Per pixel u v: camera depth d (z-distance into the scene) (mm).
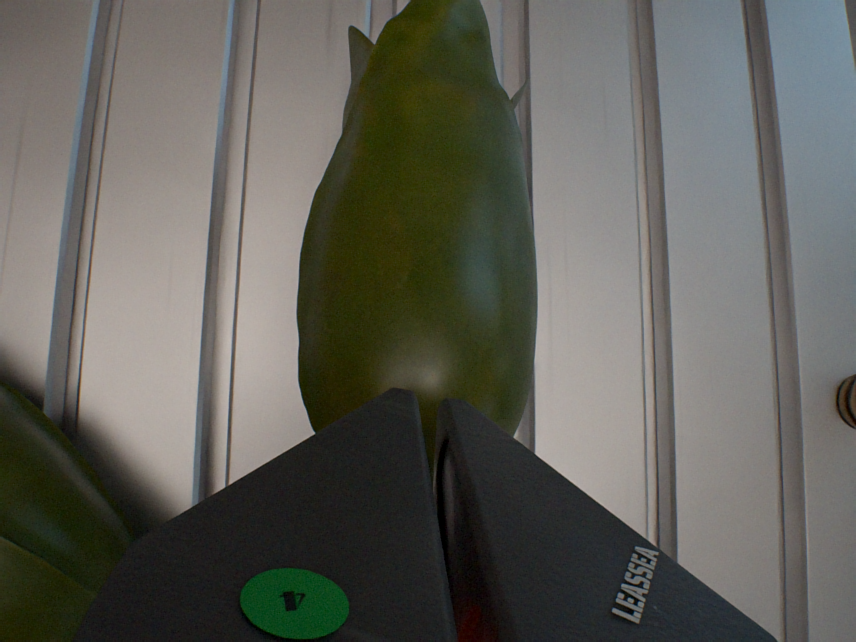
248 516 57
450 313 136
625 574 60
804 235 229
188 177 211
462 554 67
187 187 210
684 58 235
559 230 220
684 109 232
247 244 209
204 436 205
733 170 230
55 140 208
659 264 226
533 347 154
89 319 201
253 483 62
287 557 52
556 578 58
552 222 220
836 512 215
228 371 215
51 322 200
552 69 229
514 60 241
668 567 64
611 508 208
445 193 148
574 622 52
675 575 62
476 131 163
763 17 242
